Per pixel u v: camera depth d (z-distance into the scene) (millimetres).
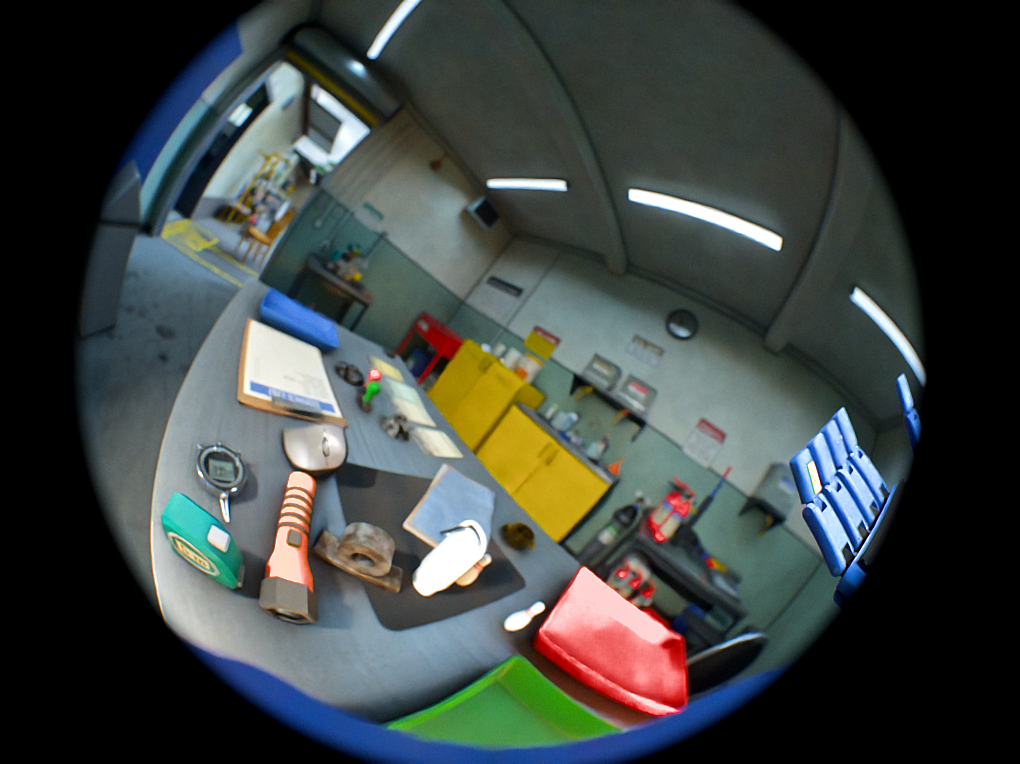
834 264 486
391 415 579
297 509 191
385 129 1973
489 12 524
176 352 707
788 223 728
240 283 1946
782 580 605
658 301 2324
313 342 613
